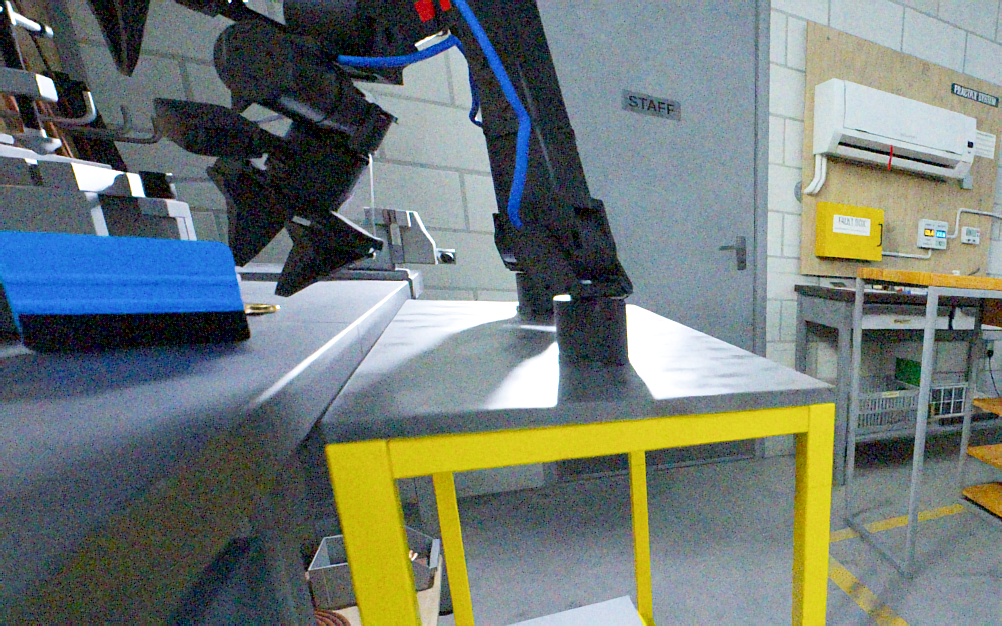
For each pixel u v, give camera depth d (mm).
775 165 2617
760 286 2724
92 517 177
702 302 2604
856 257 2803
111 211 732
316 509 1788
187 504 220
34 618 143
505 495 2311
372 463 350
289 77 464
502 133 487
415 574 1347
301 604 421
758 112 2516
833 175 2726
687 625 1600
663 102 2306
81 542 165
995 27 3094
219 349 410
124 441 236
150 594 191
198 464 232
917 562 2046
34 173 562
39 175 569
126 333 391
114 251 381
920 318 2709
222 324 430
